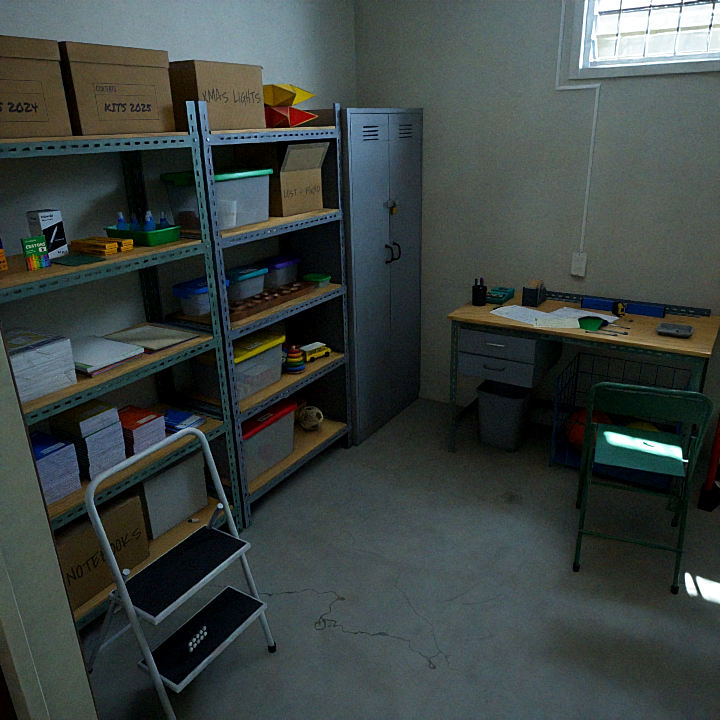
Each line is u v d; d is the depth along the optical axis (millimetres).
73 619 559
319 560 2647
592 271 3312
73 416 2152
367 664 2133
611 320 3030
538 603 2378
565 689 2018
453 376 3305
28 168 2154
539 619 2302
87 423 2131
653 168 3003
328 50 3424
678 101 2861
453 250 3705
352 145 2989
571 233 3307
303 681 2075
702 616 2293
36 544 487
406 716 1943
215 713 1971
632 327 2924
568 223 3299
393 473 3283
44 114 1799
